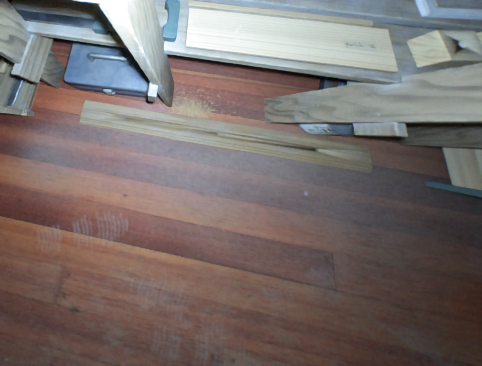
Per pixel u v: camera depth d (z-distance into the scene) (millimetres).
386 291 458
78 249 501
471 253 474
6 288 482
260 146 552
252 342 439
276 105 550
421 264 471
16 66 364
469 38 292
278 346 436
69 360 440
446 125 453
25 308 469
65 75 522
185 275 479
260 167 545
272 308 456
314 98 448
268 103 581
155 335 448
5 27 301
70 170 558
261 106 595
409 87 304
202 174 544
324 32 323
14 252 504
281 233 498
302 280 469
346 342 435
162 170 550
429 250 479
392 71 303
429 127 485
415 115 292
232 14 339
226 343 440
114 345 445
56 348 447
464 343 429
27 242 509
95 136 584
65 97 622
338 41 318
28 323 461
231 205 520
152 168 553
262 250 489
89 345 446
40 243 508
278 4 366
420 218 499
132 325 454
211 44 323
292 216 508
